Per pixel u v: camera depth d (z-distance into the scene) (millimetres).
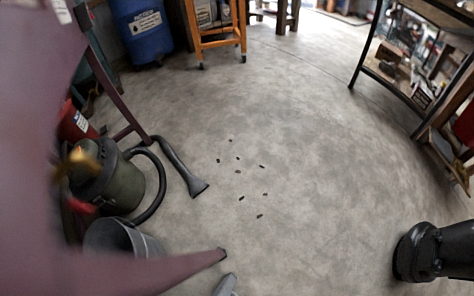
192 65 1273
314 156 727
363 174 650
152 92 1102
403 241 371
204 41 1507
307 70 1144
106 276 61
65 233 398
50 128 77
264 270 481
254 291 437
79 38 224
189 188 649
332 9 2778
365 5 2729
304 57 1273
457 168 354
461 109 935
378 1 439
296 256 498
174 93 1063
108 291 51
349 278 408
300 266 475
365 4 2703
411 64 997
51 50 90
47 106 78
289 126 836
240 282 460
